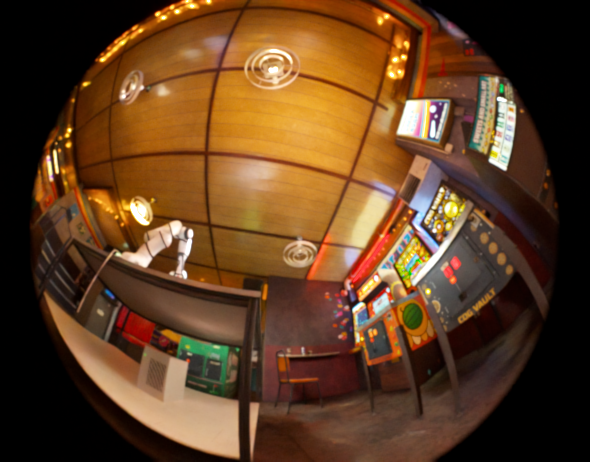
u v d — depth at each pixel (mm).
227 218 2498
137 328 1595
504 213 488
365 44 718
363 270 3381
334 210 2485
